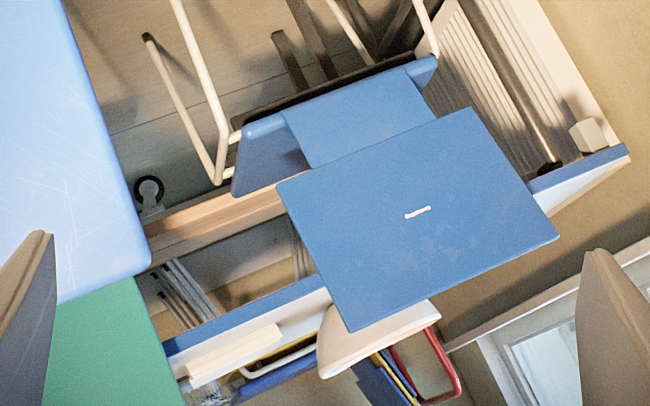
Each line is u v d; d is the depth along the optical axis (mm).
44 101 437
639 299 125
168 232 2071
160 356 1411
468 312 3372
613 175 2280
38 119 435
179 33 2324
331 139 1668
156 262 2280
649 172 2150
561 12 2252
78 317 1432
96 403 1362
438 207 1600
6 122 430
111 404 1363
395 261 1540
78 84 443
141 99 2597
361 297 1502
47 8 446
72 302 1445
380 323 1747
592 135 1820
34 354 125
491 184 1630
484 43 1920
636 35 2033
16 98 434
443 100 2743
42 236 130
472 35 2459
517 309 2660
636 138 2151
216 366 1697
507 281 3000
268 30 2551
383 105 1714
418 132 1684
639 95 2090
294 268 3599
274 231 3713
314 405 3506
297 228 1568
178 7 1722
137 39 2253
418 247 1556
